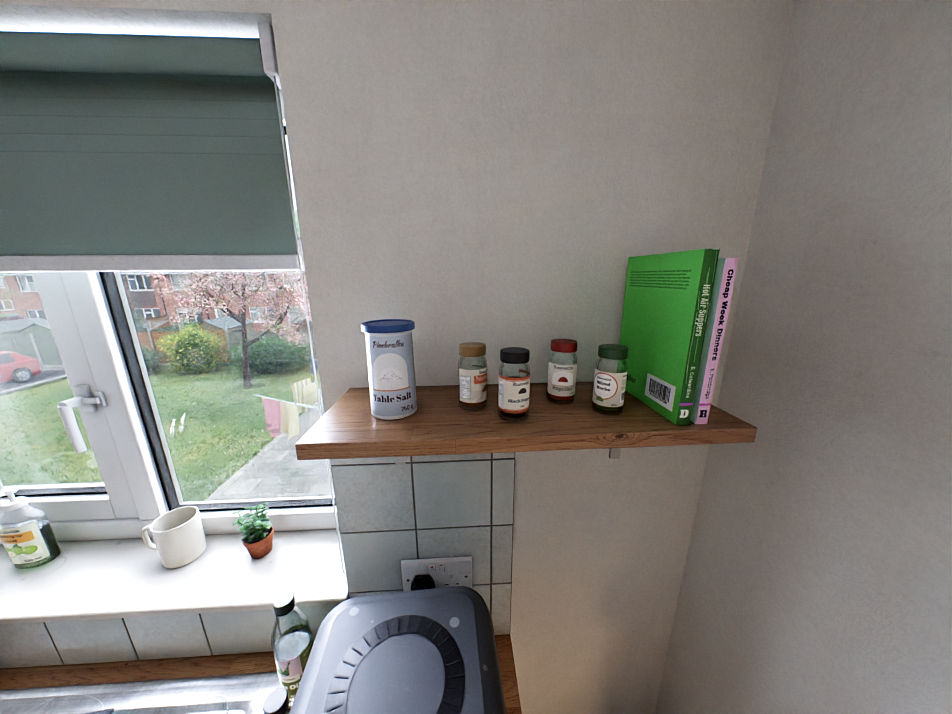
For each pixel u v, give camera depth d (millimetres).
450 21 443
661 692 817
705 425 415
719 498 622
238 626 673
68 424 681
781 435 498
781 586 502
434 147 481
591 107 481
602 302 557
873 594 388
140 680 647
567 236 526
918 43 339
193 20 438
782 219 490
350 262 514
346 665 417
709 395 409
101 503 791
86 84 477
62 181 502
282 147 512
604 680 802
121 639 662
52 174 498
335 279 519
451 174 491
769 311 514
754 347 542
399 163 483
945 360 326
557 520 668
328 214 494
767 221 514
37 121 482
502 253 526
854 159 398
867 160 385
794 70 466
